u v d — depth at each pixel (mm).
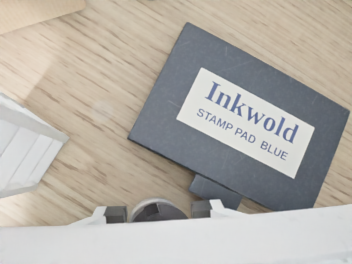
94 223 157
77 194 193
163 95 190
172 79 191
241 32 213
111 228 125
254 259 98
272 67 198
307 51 217
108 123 198
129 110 201
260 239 110
